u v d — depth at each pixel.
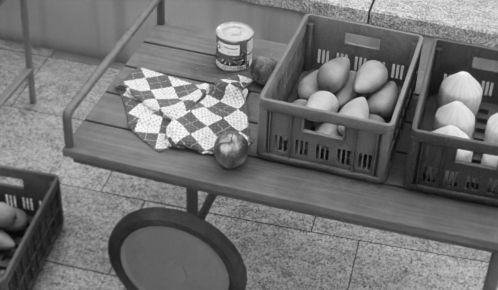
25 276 2.311
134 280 2.311
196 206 2.304
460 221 2.111
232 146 2.149
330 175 2.206
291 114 2.138
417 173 2.144
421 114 2.270
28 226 2.564
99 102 2.359
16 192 2.540
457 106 2.261
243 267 2.220
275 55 2.602
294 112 2.133
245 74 2.515
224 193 2.175
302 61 2.504
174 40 2.622
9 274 2.197
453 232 2.079
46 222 2.437
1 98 2.809
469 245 2.100
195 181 2.157
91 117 2.306
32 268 2.356
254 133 2.312
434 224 2.096
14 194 2.545
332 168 2.191
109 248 2.267
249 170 2.196
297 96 2.432
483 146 2.071
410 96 2.385
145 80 2.449
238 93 2.388
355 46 2.474
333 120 2.120
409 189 2.181
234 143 2.154
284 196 2.132
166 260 2.237
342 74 2.355
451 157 2.112
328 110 2.243
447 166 2.127
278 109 2.139
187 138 2.231
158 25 2.679
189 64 2.532
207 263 2.222
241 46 2.481
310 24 2.454
